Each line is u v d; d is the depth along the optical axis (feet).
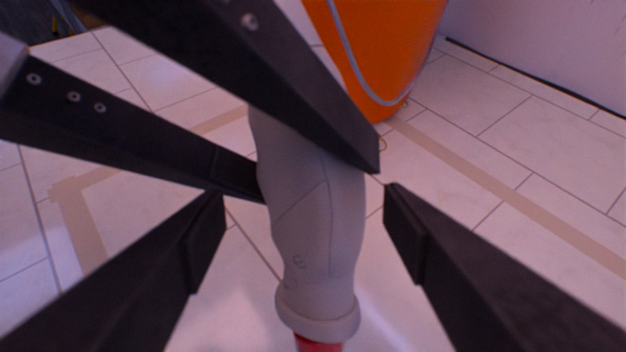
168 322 0.207
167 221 0.254
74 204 0.921
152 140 0.340
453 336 0.197
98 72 1.386
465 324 0.181
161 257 0.204
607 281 0.786
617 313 0.736
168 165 0.344
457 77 1.391
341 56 0.891
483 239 0.217
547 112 1.233
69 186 0.964
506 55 1.450
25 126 0.279
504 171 1.026
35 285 0.764
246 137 1.120
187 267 0.235
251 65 0.202
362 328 0.708
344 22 0.812
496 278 0.176
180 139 0.363
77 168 1.014
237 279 0.779
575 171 1.029
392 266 0.806
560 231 0.879
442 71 1.423
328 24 0.820
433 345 0.687
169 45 0.190
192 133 0.376
